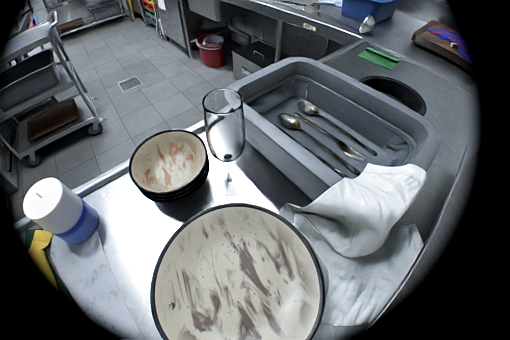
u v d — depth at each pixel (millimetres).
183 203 396
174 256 290
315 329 216
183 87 2130
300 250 290
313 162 300
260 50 2003
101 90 2151
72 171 1447
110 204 395
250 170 443
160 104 1951
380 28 989
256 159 462
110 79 2294
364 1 957
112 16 3746
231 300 261
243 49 2027
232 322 242
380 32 952
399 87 654
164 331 219
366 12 983
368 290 279
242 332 233
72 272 302
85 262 317
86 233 337
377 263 304
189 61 2501
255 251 305
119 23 3630
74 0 2889
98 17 3308
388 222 240
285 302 255
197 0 1898
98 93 2116
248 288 271
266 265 291
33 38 1145
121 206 392
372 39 891
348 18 1079
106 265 316
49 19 1335
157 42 2925
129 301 281
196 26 2400
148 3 2914
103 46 2950
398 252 313
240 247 310
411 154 346
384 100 393
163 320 230
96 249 333
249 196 403
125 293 289
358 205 250
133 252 334
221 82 2174
